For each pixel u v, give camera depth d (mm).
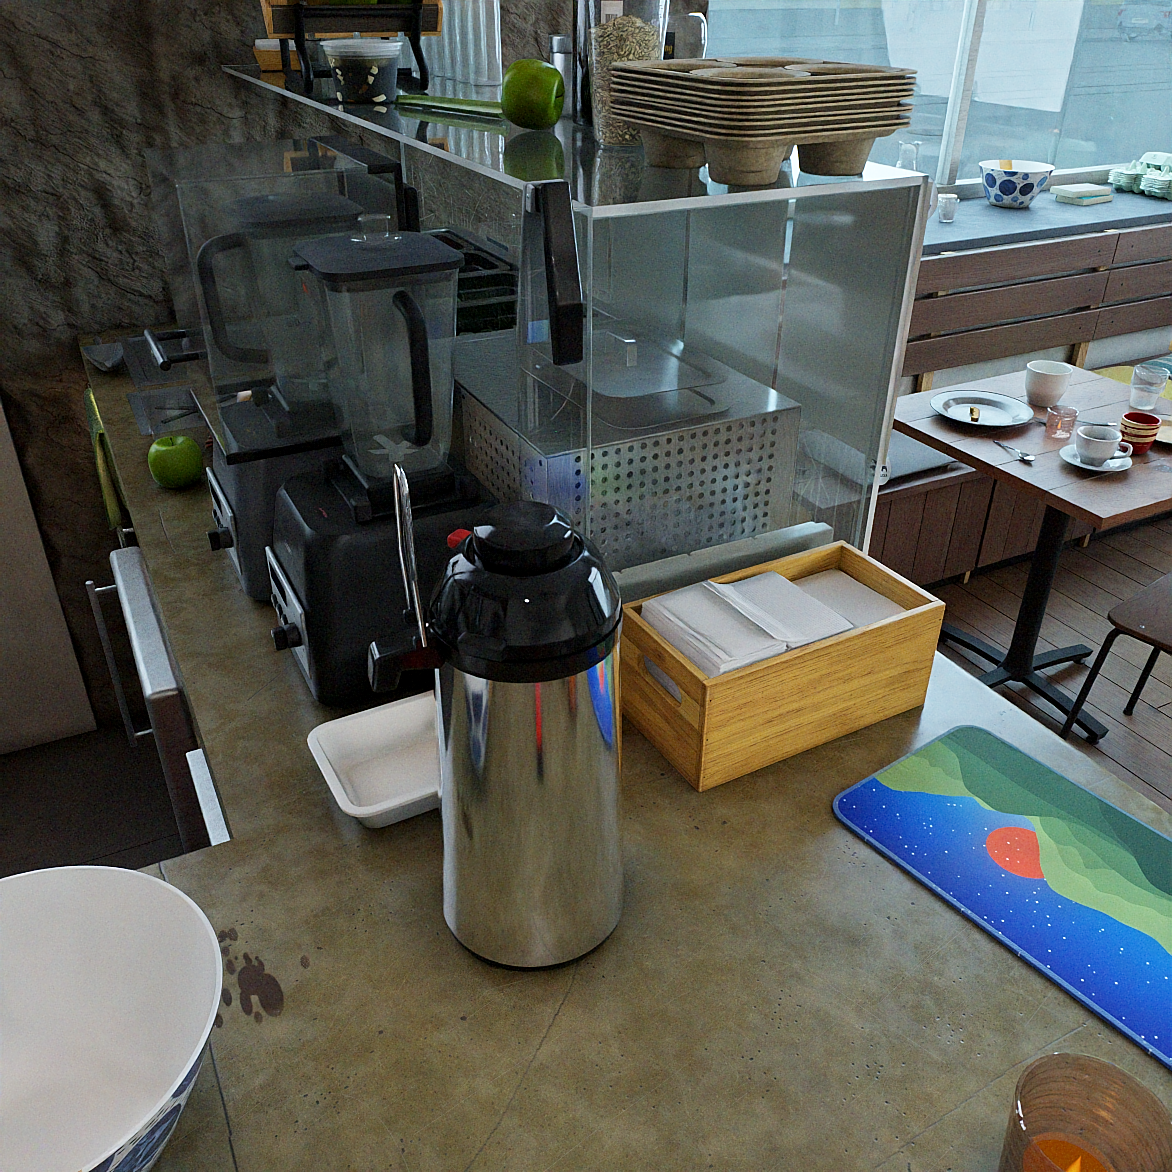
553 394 1238
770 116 888
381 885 885
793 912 862
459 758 726
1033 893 875
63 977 733
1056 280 3427
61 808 2407
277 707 1098
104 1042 735
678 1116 708
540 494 1120
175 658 1249
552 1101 717
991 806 966
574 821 742
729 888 884
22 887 718
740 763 996
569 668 677
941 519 3075
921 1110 713
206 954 679
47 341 2191
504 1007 782
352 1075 733
